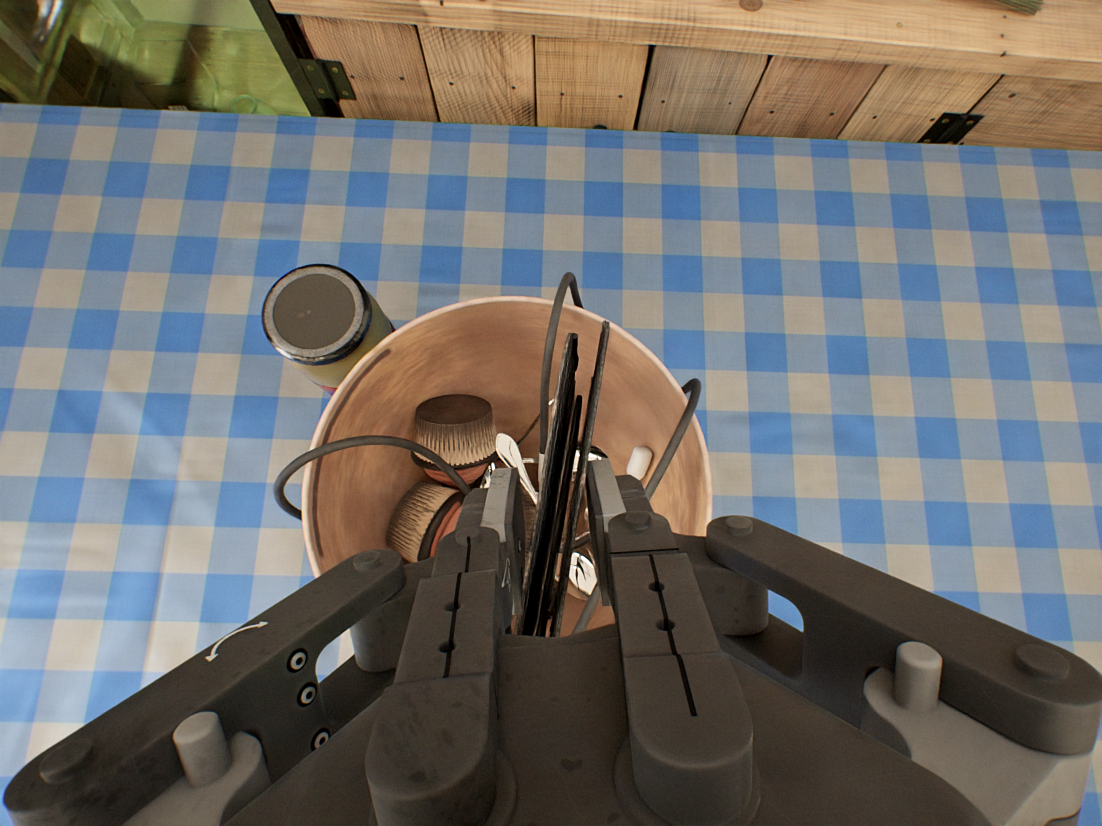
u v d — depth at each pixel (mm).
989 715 71
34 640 476
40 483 504
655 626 77
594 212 579
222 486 508
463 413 414
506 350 437
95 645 477
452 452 404
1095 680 68
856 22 608
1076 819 71
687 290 564
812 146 604
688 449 370
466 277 559
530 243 569
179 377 528
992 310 569
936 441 538
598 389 141
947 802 57
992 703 71
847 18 608
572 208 579
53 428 515
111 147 578
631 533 112
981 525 522
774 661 103
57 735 461
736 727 57
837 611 87
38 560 490
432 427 400
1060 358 560
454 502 402
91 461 509
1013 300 572
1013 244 586
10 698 466
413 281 557
